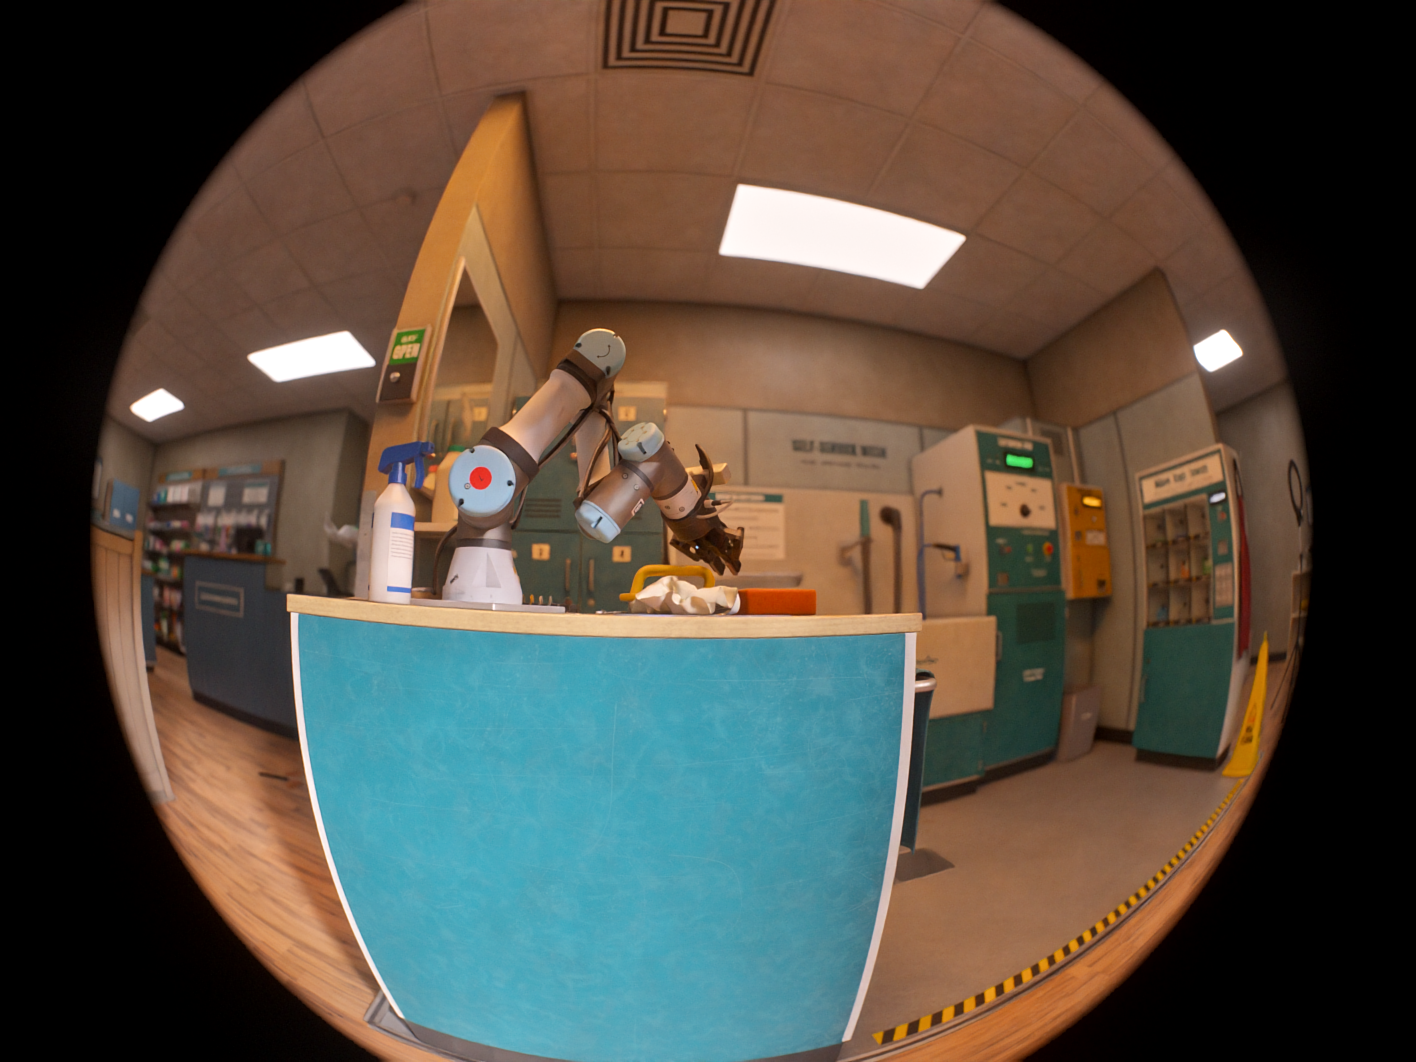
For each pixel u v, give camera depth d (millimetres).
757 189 1991
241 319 2222
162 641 3100
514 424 689
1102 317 2359
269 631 2272
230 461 3937
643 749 578
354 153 1315
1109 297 2218
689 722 589
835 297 2913
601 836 556
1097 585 2411
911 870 1444
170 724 1422
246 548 2572
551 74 1223
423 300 1133
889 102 1334
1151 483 1893
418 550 1140
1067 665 2579
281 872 865
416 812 528
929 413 3129
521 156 1525
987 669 2111
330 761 518
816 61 1179
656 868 558
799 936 561
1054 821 1504
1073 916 792
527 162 1630
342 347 3053
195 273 1422
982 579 2288
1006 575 2296
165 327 1685
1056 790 1831
